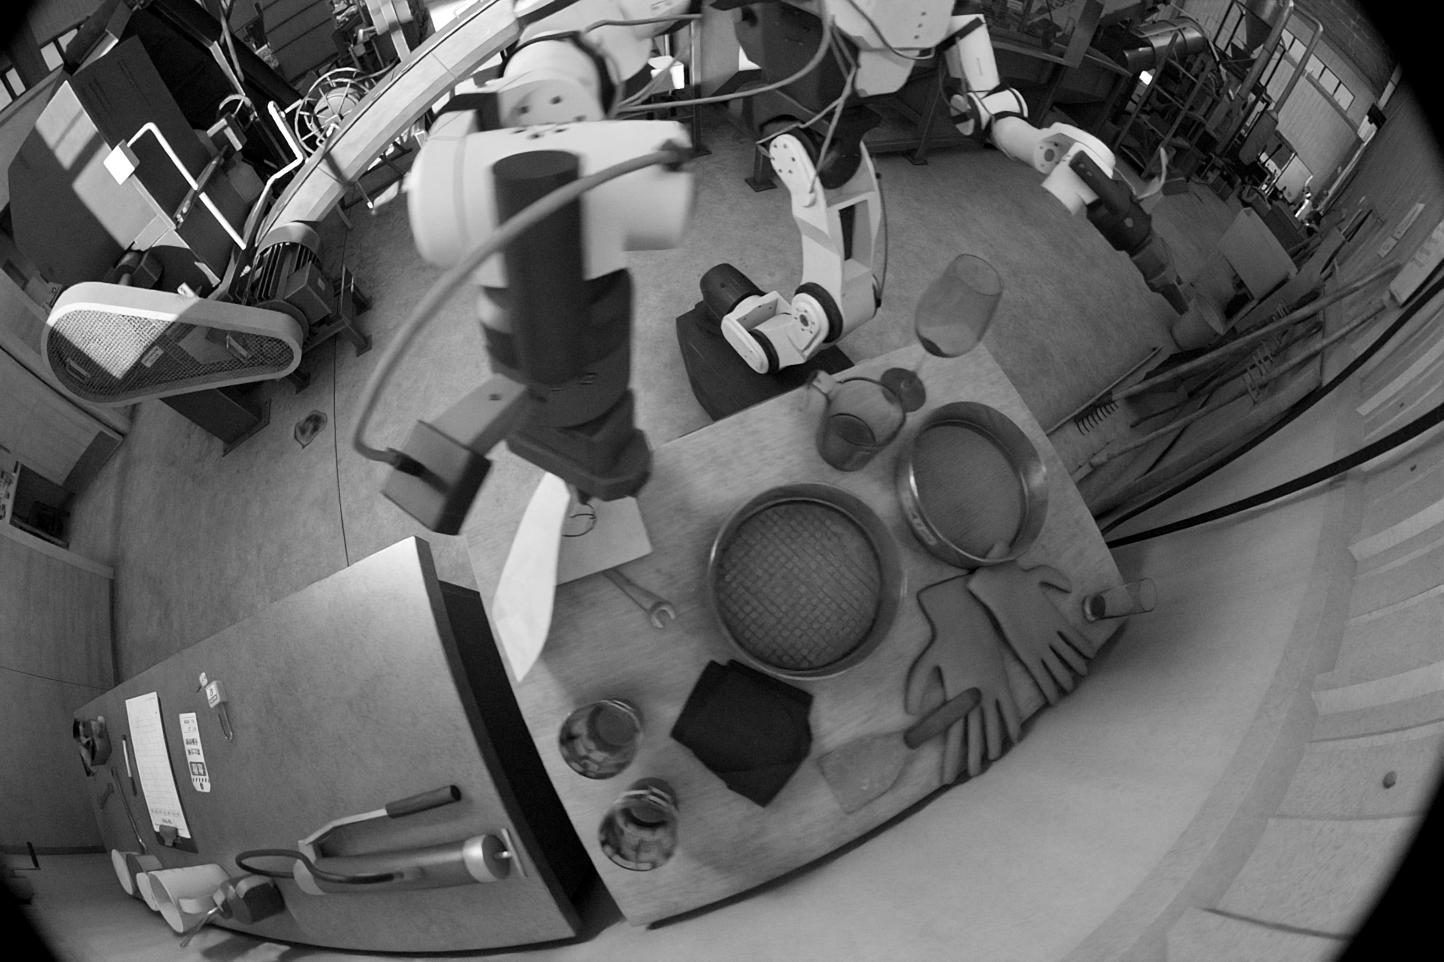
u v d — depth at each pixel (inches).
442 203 5.96
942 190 81.60
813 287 35.85
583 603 19.49
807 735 16.73
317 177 52.69
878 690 17.79
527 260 5.83
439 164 5.74
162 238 34.21
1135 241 16.00
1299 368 17.97
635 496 12.74
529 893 14.49
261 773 15.29
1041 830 9.64
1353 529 5.10
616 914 16.34
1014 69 65.97
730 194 78.74
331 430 61.62
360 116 48.59
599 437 11.00
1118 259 77.34
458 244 6.58
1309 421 13.21
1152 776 7.79
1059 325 67.74
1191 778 6.21
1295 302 27.45
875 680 17.96
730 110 30.10
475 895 14.19
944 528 20.42
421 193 5.79
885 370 23.73
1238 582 11.71
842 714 17.48
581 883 21.32
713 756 16.42
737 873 14.83
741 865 14.99
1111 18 59.82
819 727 17.31
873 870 13.11
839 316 35.65
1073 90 73.89
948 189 81.93
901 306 68.06
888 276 70.58
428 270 73.92
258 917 9.22
